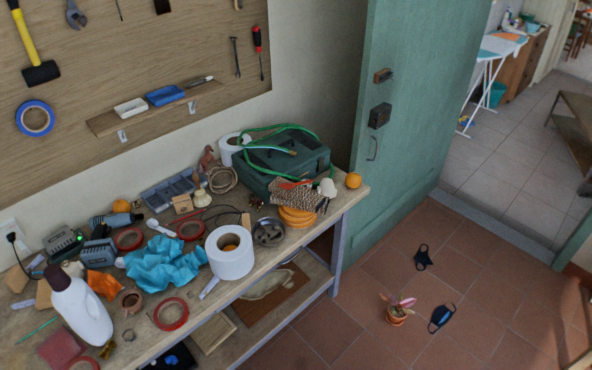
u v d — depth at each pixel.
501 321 1.821
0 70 0.852
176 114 1.334
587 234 1.791
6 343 0.915
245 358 1.568
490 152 3.072
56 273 0.757
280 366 1.701
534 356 1.647
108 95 1.114
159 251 1.137
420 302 1.950
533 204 2.529
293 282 1.788
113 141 1.205
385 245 2.285
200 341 1.556
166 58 1.194
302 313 1.926
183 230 1.268
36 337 0.938
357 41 1.922
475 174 2.832
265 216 1.312
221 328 1.605
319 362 1.711
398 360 1.699
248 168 1.360
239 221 1.296
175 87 1.232
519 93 3.850
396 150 1.759
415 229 2.385
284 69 1.639
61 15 0.899
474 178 2.792
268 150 1.392
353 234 1.913
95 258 1.108
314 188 1.424
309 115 1.947
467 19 1.617
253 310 1.671
